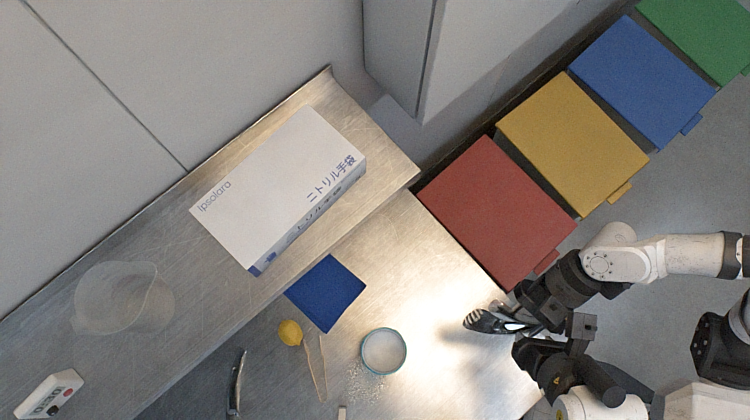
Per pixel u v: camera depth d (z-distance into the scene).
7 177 0.597
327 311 1.387
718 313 2.262
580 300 1.001
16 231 0.679
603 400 0.757
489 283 1.421
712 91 1.885
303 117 0.860
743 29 1.953
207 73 0.710
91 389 0.817
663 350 2.221
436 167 2.214
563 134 1.837
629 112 1.860
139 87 0.638
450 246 1.446
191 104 0.737
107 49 0.559
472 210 1.765
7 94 0.513
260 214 0.818
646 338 2.234
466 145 2.301
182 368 0.826
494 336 1.386
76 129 0.617
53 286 0.829
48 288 0.822
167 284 0.859
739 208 2.383
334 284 1.406
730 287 2.291
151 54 0.611
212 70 0.712
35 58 0.505
